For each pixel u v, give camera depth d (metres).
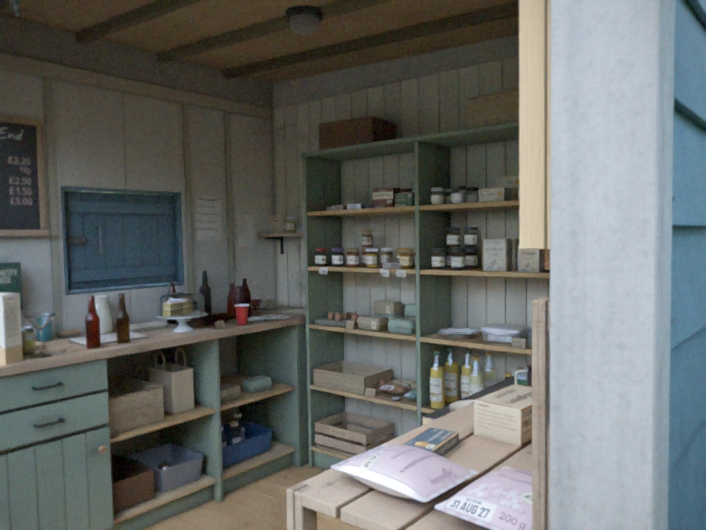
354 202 3.607
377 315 3.365
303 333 3.531
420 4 2.523
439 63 3.191
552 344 0.597
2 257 2.758
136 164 3.267
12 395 2.293
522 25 0.666
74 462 2.486
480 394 1.746
